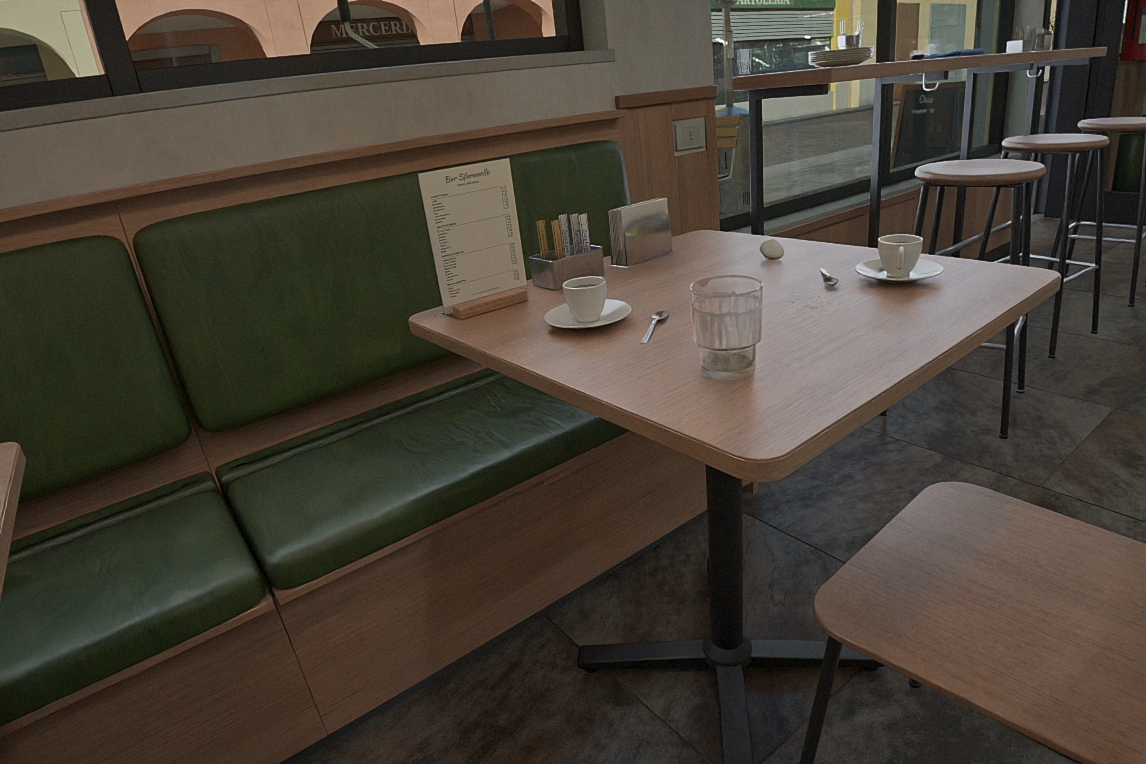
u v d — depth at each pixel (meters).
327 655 1.124
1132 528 1.493
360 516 1.089
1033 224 4.214
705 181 2.050
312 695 1.126
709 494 1.117
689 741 1.147
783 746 1.115
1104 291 2.948
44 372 1.116
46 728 0.877
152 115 1.171
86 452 1.173
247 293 1.294
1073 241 3.105
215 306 1.264
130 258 1.191
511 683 1.311
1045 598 0.761
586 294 0.886
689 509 1.631
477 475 1.183
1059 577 0.789
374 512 1.098
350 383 1.454
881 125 2.426
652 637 1.382
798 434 0.586
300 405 1.407
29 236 1.092
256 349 1.321
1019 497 1.658
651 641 1.372
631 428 0.672
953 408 2.121
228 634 1.008
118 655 0.882
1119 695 0.629
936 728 1.106
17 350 1.088
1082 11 3.812
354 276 1.414
